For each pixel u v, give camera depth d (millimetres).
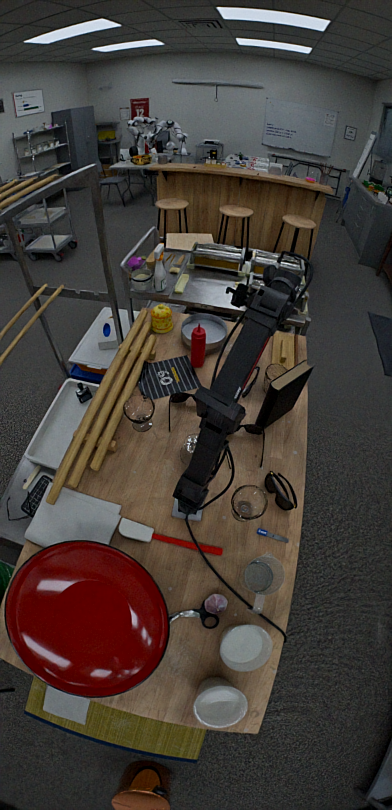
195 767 645
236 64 3767
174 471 919
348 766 509
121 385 1074
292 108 4267
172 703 485
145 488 882
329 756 599
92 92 4640
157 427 1018
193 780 579
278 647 582
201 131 5146
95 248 3500
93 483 886
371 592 1236
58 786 451
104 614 634
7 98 2936
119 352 1165
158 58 3882
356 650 1033
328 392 2119
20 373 2202
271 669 542
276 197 2668
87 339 2058
